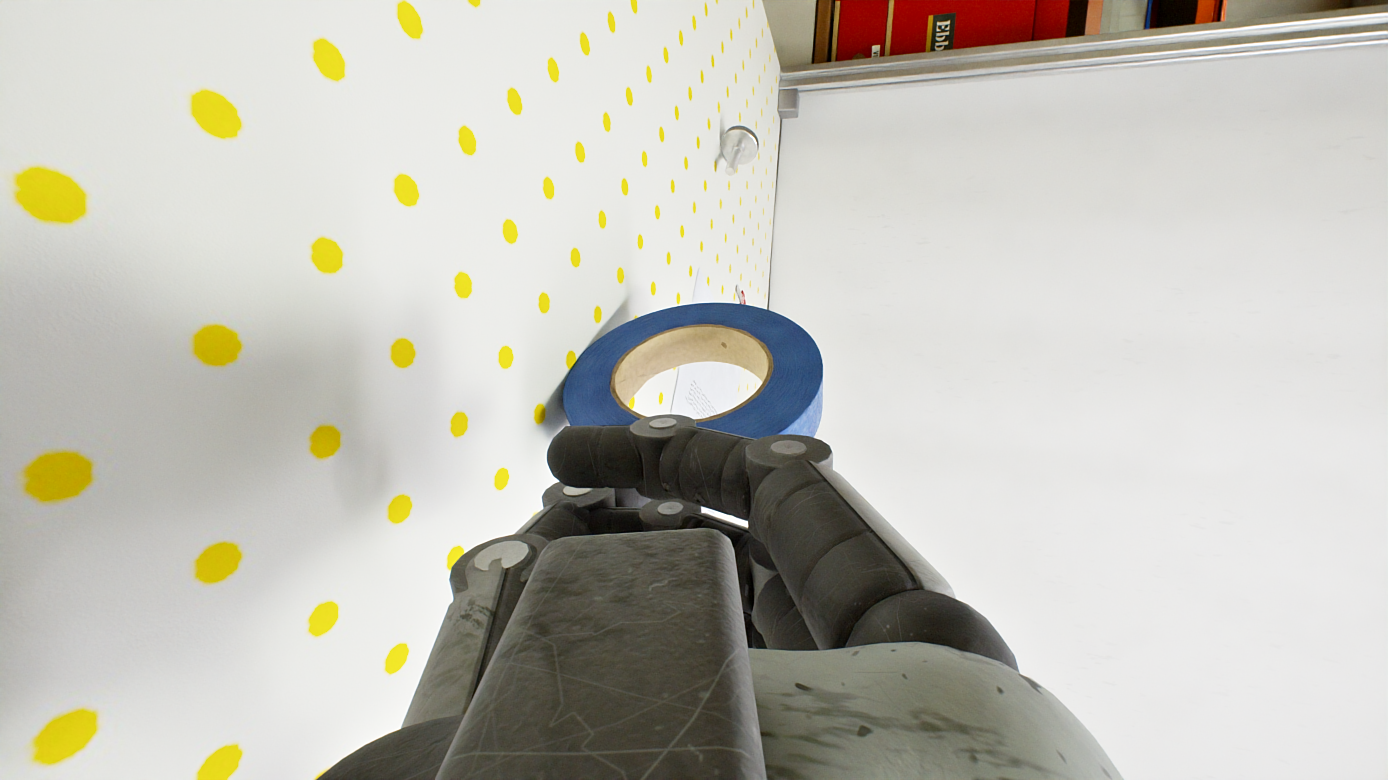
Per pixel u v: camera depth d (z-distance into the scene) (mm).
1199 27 606
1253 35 593
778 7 906
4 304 94
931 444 750
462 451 206
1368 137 599
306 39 139
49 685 103
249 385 133
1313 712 634
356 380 161
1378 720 617
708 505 114
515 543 116
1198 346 655
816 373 247
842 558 71
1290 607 643
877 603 64
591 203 284
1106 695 700
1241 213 631
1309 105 615
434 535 196
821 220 773
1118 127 670
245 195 129
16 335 96
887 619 60
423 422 187
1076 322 693
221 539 129
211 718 130
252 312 132
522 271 233
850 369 772
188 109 117
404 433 179
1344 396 612
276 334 138
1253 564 650
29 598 100
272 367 137
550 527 125
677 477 116
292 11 135
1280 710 644
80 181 102
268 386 137
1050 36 798
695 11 410
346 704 166
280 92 134
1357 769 629
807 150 783
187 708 125
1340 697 625
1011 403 711
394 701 184
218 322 125
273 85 132
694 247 453
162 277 115
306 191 142
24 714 100
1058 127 689
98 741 111
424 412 187
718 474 109
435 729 52
